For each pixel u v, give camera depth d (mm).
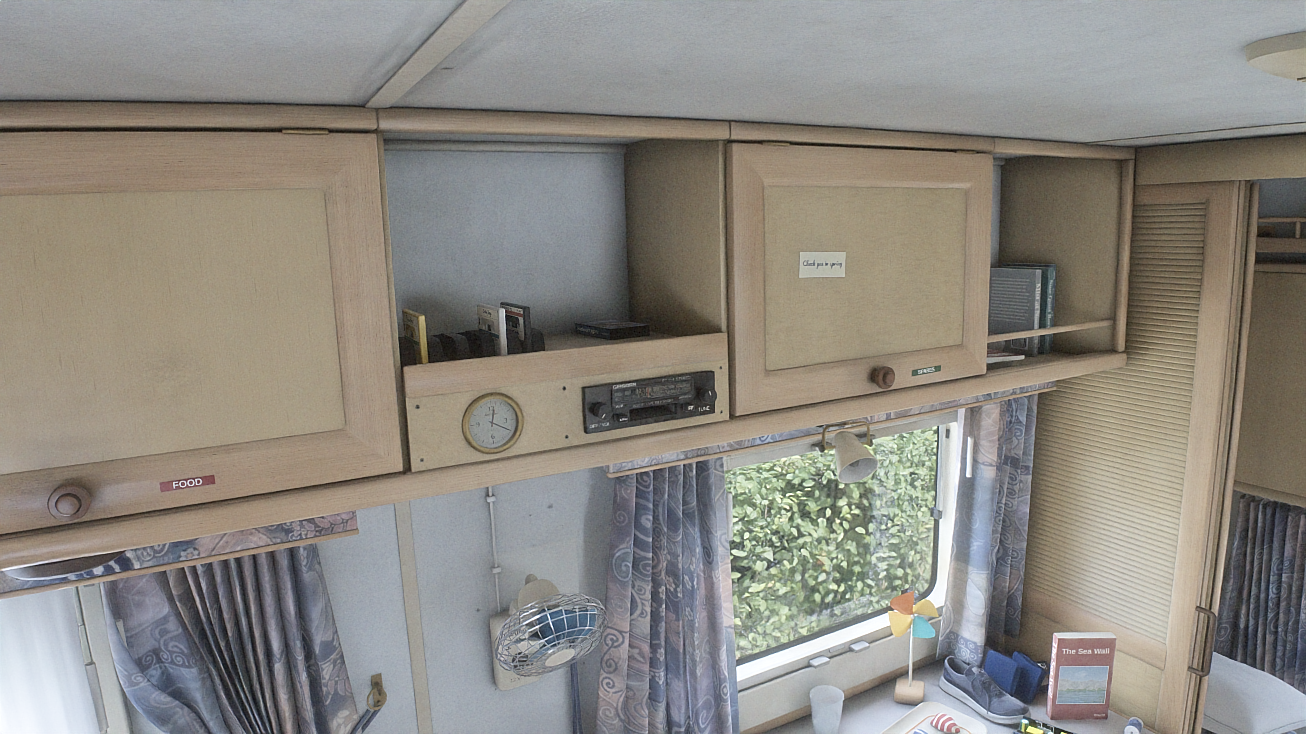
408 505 1165
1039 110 959
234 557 889
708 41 574
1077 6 487
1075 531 1663
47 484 696
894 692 1678
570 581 1317
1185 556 1444
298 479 806
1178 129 1163
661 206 1169
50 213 678
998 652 1819
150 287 725
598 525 1329
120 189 700
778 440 1299
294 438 804
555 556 1297
